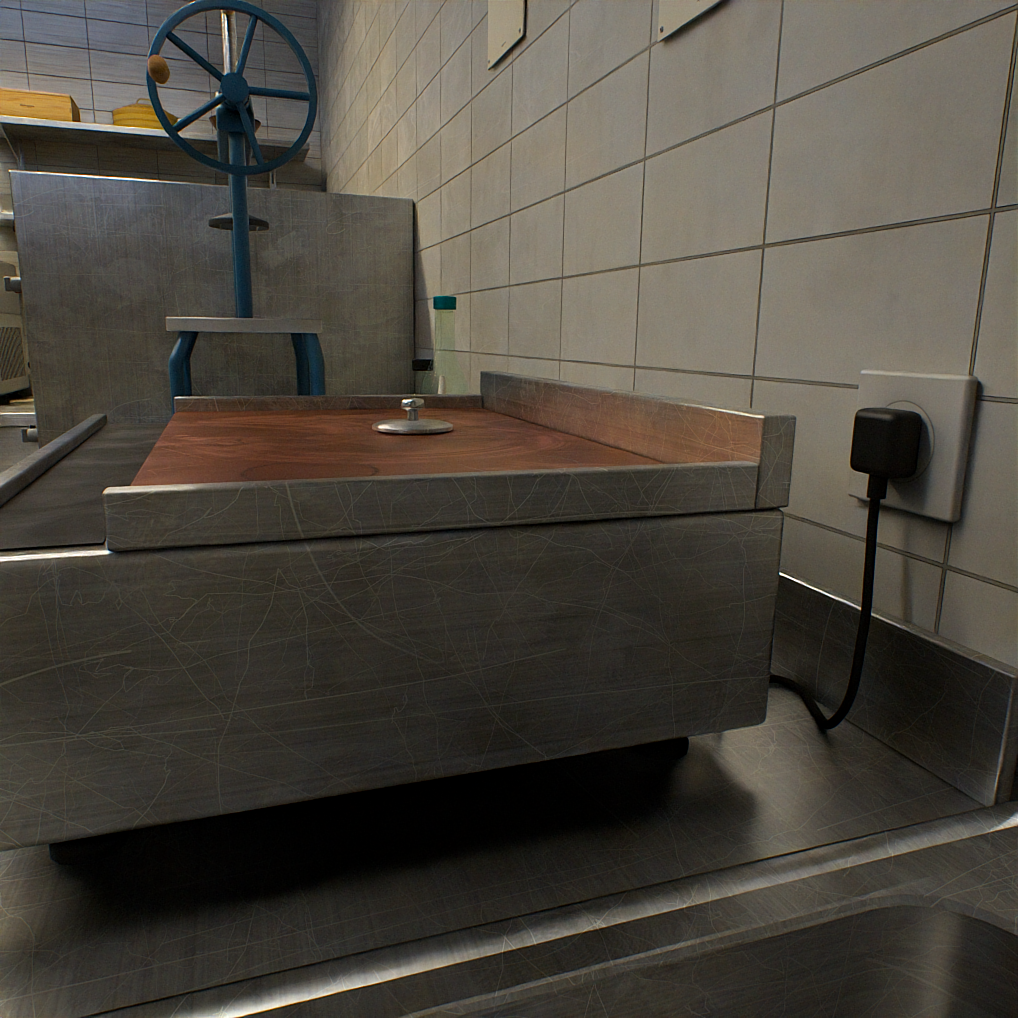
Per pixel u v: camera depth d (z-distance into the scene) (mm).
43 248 1499
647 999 306
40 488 464
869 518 497
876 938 341
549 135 1000
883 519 518
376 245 1693
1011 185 422
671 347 753
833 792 453
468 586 394
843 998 341
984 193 437
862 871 356
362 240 1682
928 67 467
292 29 3043
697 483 425
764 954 322
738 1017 323
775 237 604
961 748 453
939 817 431
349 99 2440
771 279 611
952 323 461
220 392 1652
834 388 554
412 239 1715
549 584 408
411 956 301
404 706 396
